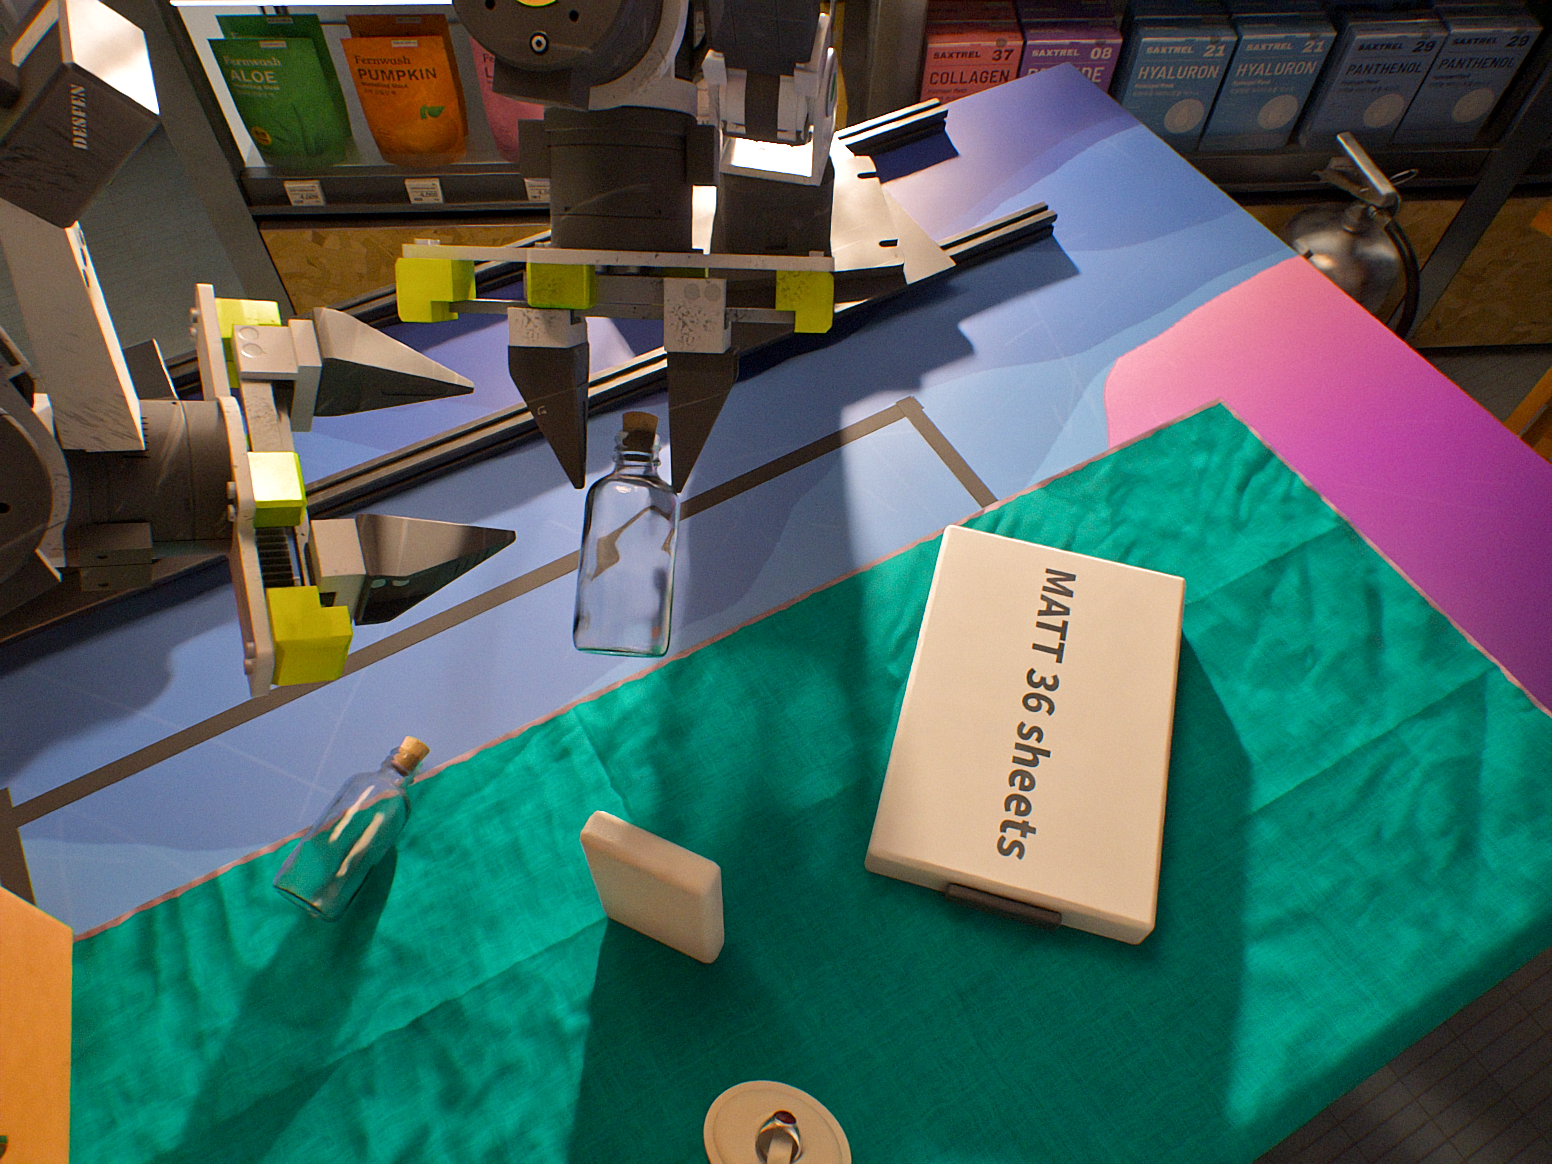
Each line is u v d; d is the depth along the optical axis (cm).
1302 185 169.2
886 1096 56.0
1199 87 157.6
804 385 81.9
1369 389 82.8
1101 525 75.4
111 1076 55.8
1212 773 65.7
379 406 45.1
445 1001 57.9
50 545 34.0
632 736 66.3
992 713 64.2
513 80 34.3
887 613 71.3
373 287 174.4
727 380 44.4
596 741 66.1
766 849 62.7
